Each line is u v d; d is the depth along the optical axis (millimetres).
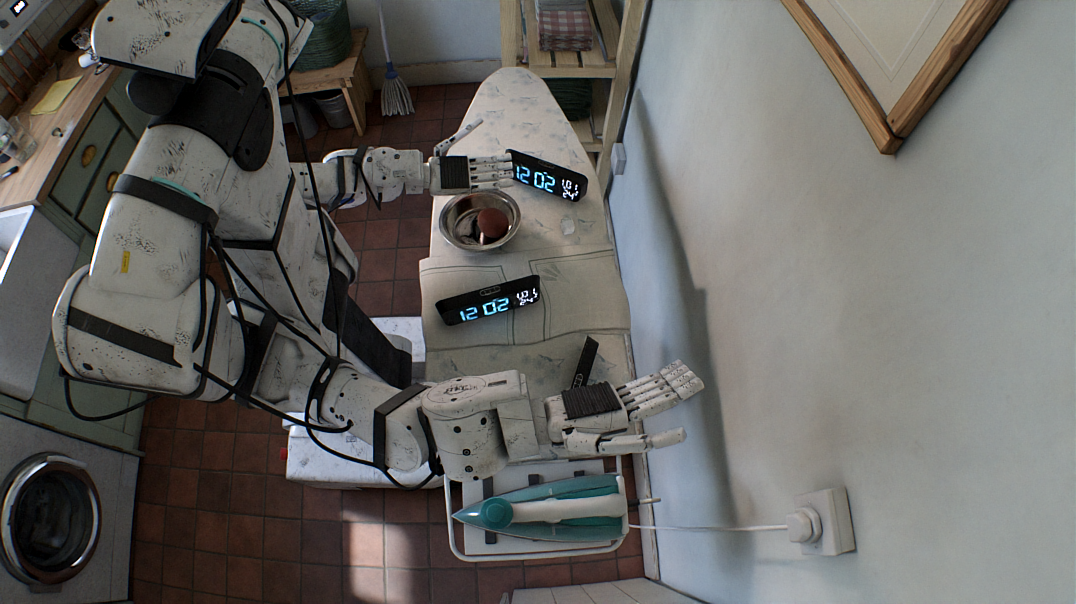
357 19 2048
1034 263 259
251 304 574
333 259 779
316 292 721
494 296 840
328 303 761
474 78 2471
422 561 1451
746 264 793
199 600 1297
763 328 742
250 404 558
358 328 902
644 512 1471
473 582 1430
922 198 381
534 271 953
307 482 1273
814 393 594
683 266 1119
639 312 1558
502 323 900
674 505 1217
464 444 476
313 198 811
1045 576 221
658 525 1368
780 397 688
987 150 293
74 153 1163
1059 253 235
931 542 355
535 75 1233
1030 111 243
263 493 1508
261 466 1553
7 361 887
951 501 338
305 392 548
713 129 880
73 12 1416
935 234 369
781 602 635
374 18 2060
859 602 450
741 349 826
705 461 1002
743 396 819
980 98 290
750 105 720
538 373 861
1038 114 237
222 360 398
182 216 324
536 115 1158
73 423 1142
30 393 965
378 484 1254
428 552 1467
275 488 1521
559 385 852
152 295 310
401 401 530
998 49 259
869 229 469
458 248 972
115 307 291
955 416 345
